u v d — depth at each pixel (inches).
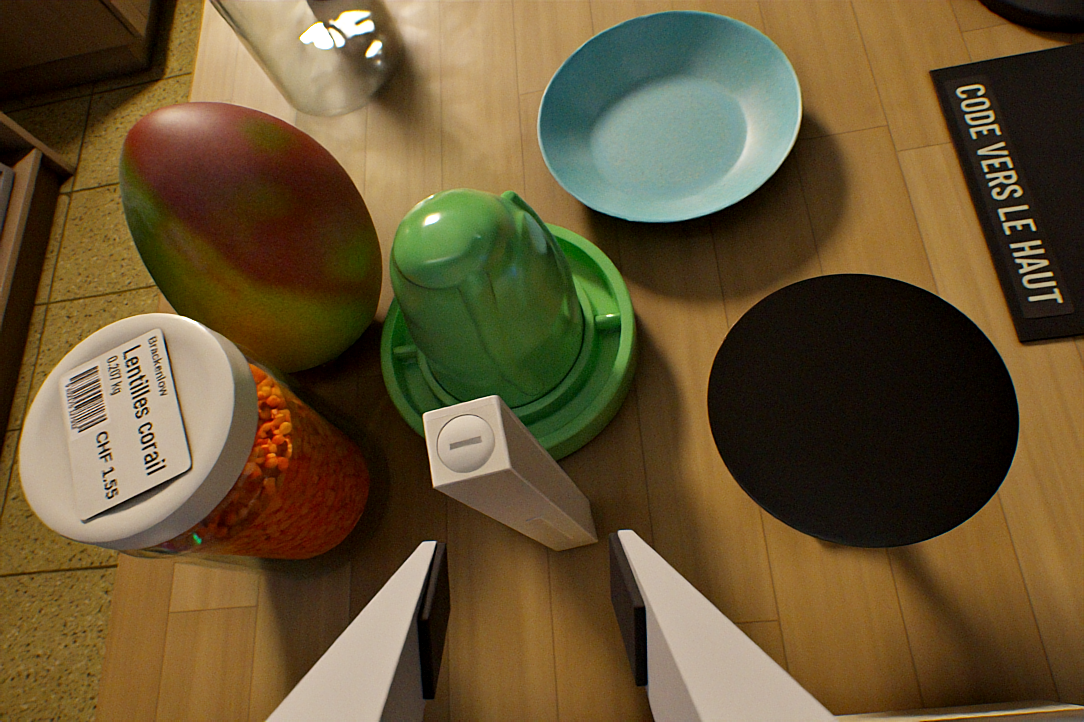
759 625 10.44
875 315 9.09
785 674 3.62
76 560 54.31
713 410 9.09
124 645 12.34
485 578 11.48
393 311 12.54
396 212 14.40
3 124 62.24
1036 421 10.64
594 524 11.43
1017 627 9.78
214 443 8.12
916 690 9.77
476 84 15.16
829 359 9.01
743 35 13.30
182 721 11.67
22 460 8.58
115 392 8.62
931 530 8.10
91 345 8.98
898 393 8.70
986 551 10.18
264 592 12.16
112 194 67.14
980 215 11.86
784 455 8.72
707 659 3.81
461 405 6.11
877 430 8.60
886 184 12.46
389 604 4.71
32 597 53.97
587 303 11.83
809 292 9.38
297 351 11.71
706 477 11.33
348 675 3.83
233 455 8.28
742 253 12.56
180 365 8.63
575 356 11.48
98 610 52.49
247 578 12.31
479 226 8.99
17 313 62.40
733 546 10.89
